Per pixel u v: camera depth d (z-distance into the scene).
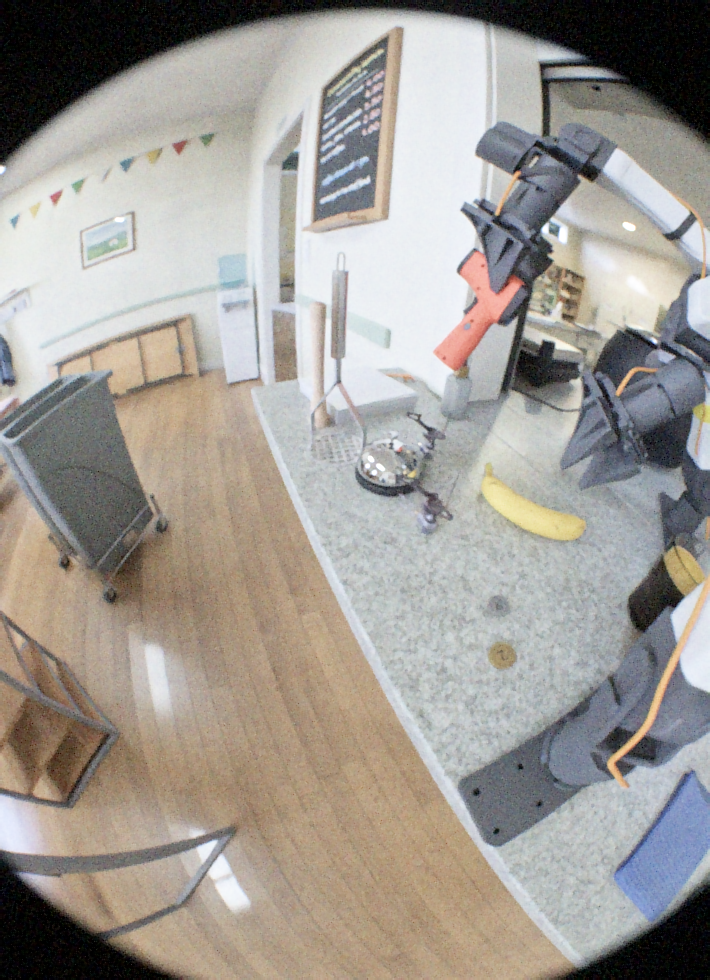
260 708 0.943
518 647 0.260
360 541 0.344
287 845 0.591
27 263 1.080
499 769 0.173
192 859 0.471
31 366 1.855
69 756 0.556
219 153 1.417
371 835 0.643
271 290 2.079
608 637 0.261
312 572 1.379
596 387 0.282
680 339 0.184
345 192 0.630
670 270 2.608
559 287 4.381
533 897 0.084
